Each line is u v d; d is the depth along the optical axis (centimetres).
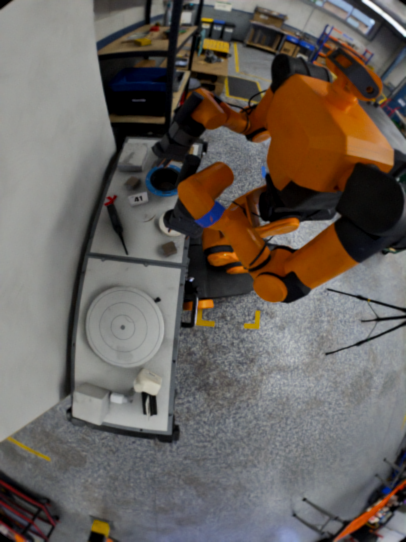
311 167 29.4
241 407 129.8
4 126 20.3
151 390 57.4
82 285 71.0
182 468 109.7
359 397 145.0
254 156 185.0
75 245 71.1
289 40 274.7
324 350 150.2
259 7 180.1
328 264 31.8
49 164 42.8
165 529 80.9
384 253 185.7
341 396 142.7
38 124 31.2
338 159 24.5
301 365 144.2
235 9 201.3
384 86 253.0
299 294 39.1
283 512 100.1
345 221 27.5
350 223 26.4
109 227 78.0
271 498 106.8
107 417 60.5
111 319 67.2
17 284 38.5
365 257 27.0
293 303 154.9
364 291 171.8
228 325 142.8
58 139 42.6
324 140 24.1
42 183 42.4
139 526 77.6
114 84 74.3
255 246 42.3
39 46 13.3
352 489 111.0
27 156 32.4
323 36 218.6
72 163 55.3
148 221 81.3
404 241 22.6
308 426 132.0
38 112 28.8
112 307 68.2
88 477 90.9
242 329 143.7
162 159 57.9
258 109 51.1
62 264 62.7
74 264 72.3
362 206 23.0
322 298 160.6
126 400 60.9
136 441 111.0
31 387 40.3
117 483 95.0
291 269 39.0
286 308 152.9
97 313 66.7
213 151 177.7
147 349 67.0
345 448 129.0
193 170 39.0
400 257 199.1
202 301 123.9
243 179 174.7
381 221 20.1
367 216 22.2
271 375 138.9
